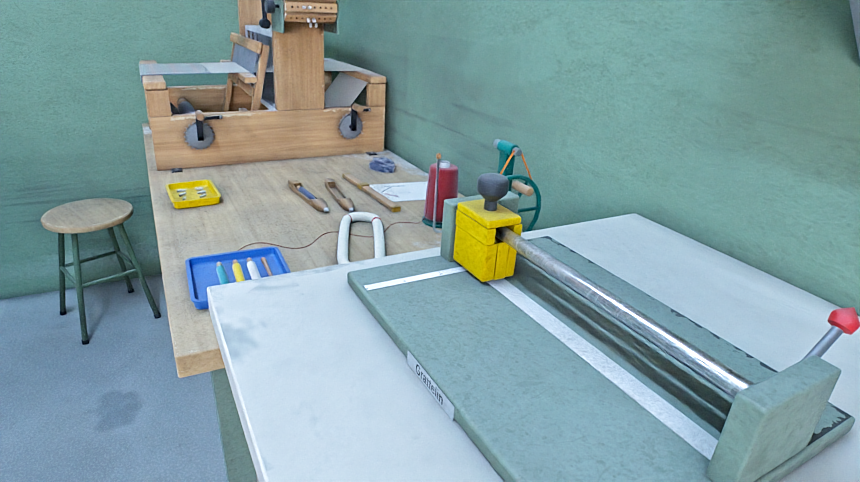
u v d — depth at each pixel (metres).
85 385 1.757
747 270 0.770
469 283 0.648
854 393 0.514
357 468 0.405
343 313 0.607
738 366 0.516
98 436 1.556
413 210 1.371
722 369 0.391
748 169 0.775
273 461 0.406
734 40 0.763
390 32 1.776
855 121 0.638
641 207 0.965
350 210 1.320
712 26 0.789
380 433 0.440
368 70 1.987
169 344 2.001
